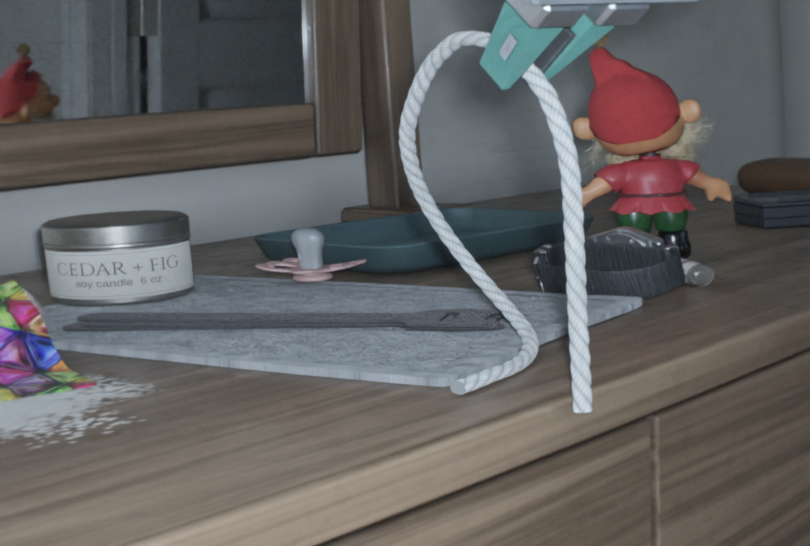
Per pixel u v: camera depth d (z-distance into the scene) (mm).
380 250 751
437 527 427
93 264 664
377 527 407
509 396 462
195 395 484
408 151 539
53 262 676
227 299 680
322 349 542
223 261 855
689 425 543
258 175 1025
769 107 1644
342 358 522
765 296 637
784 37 1652
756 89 1614
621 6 413
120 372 529
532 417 443
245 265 831
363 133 1107
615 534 509
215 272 806
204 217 990
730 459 574
